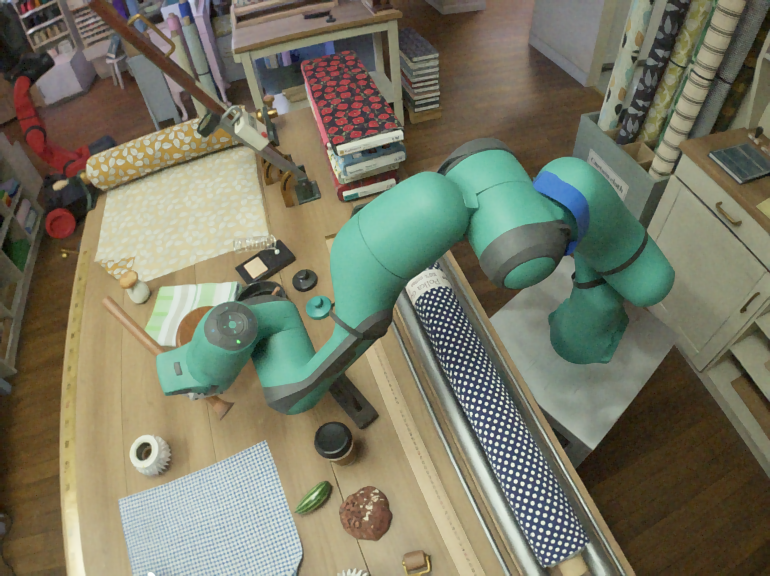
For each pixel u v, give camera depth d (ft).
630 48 5.600
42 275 6.696
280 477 2.442
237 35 7.025
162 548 2.080
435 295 2.829
